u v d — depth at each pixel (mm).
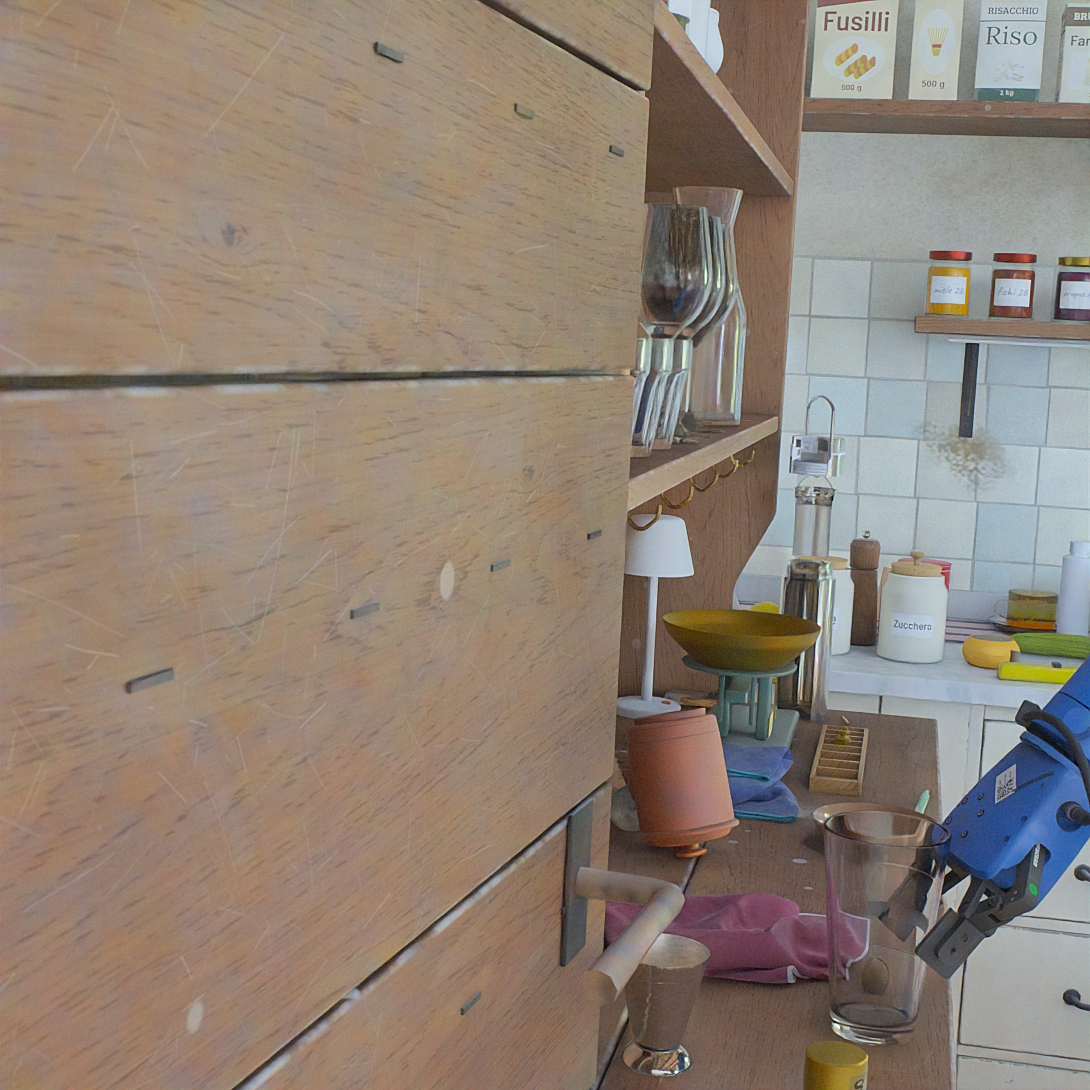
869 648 2652
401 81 588
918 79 2713
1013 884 1178
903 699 2465
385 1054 650
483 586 710
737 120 1505
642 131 884
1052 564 2966
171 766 477
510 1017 796
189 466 473
